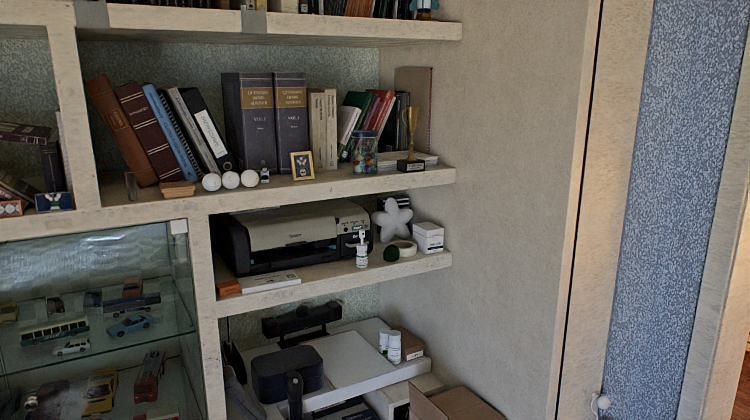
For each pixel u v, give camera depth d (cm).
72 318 120.8
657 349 141.5
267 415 143.1
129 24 98.5
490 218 136.3
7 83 128.2
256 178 120.5
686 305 132.8
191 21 103.7
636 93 115.5
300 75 131.9
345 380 156.7
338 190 129.3
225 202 115.9
